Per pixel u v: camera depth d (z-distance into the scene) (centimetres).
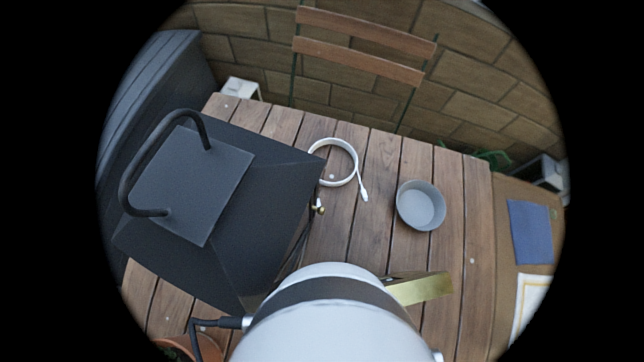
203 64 95.1
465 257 41.5
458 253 41.6
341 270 11.9
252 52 97.7
